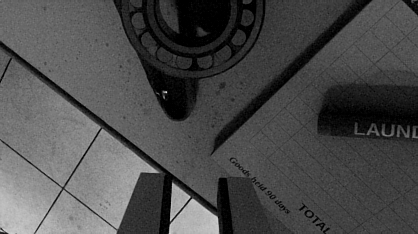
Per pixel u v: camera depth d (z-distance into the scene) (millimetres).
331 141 312
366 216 324
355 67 291
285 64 310
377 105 295
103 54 344
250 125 323
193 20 316
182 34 307
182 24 307
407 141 298
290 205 337
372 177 313
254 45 311
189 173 362
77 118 1498
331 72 296
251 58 315
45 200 1664
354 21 281
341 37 286
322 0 289
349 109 301
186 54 289
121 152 1499
